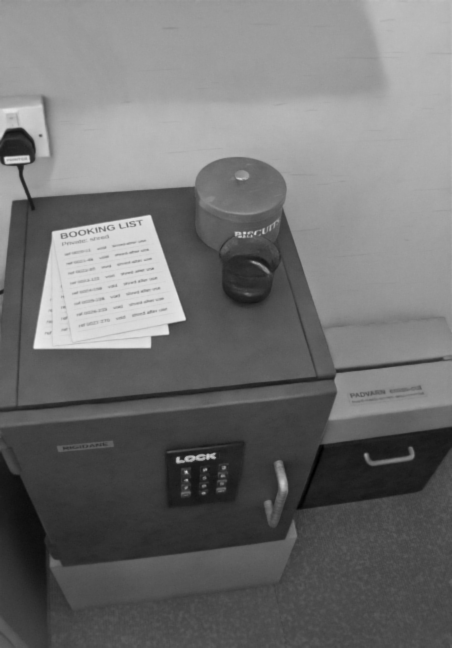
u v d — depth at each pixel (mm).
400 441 1335
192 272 914
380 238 1231
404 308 1415
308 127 1009
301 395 796
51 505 924
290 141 1025
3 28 808
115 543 1074
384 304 1392
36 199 998
